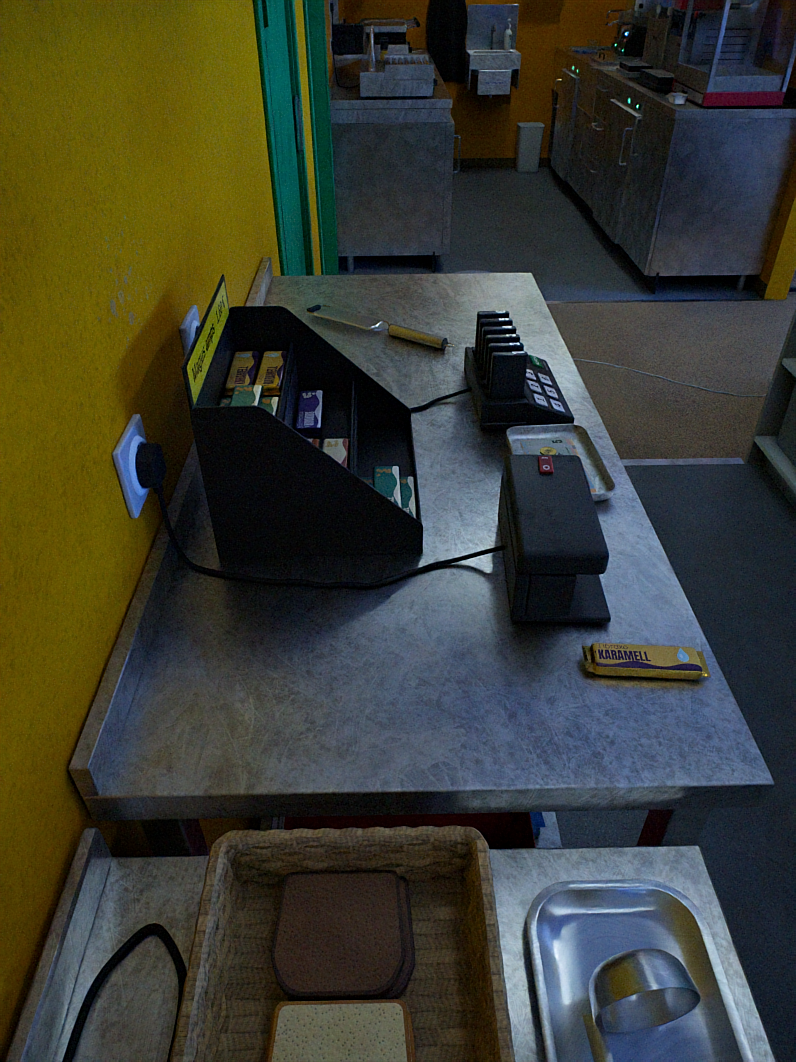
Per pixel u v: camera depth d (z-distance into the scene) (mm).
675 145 3641
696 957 598
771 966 1382
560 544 768
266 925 620
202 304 1136
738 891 1493
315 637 806
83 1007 573
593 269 4424
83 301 688
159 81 935
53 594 617
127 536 793
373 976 560
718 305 3961
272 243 1859
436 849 627
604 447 1111
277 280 1690
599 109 4821
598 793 665
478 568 894
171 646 797
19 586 560
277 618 829
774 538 2388
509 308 1547
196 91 1121
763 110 3550
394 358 1360
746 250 3962
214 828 1158
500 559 907
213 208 1220
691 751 688
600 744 694
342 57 4276
